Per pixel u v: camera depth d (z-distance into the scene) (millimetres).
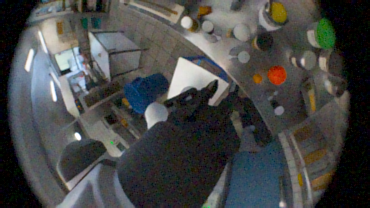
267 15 104
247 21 201
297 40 109
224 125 65
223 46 311
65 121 1675
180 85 643
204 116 80
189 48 1166
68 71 3045
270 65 236
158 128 51
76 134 1963
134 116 2803
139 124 2741
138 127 2664
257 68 277
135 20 1260
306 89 147
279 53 189
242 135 61
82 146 70
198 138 63
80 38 2618
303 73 143
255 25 193
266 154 819
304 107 179
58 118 1280
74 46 2573
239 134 1484
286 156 490
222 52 328
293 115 235
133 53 1509
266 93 287
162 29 1169
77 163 51
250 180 733
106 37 2037
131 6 367
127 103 2390
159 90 1523
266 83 280
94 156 77
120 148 1934
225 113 68
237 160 1222
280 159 568
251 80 317
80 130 2723
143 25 1263
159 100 2226
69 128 1744
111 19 1500
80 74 4036
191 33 345
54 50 1488
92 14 1016
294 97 209
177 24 315
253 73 298
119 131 2243
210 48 345
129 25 1391
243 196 609
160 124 54
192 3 252
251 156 1036
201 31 319
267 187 458
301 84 165
